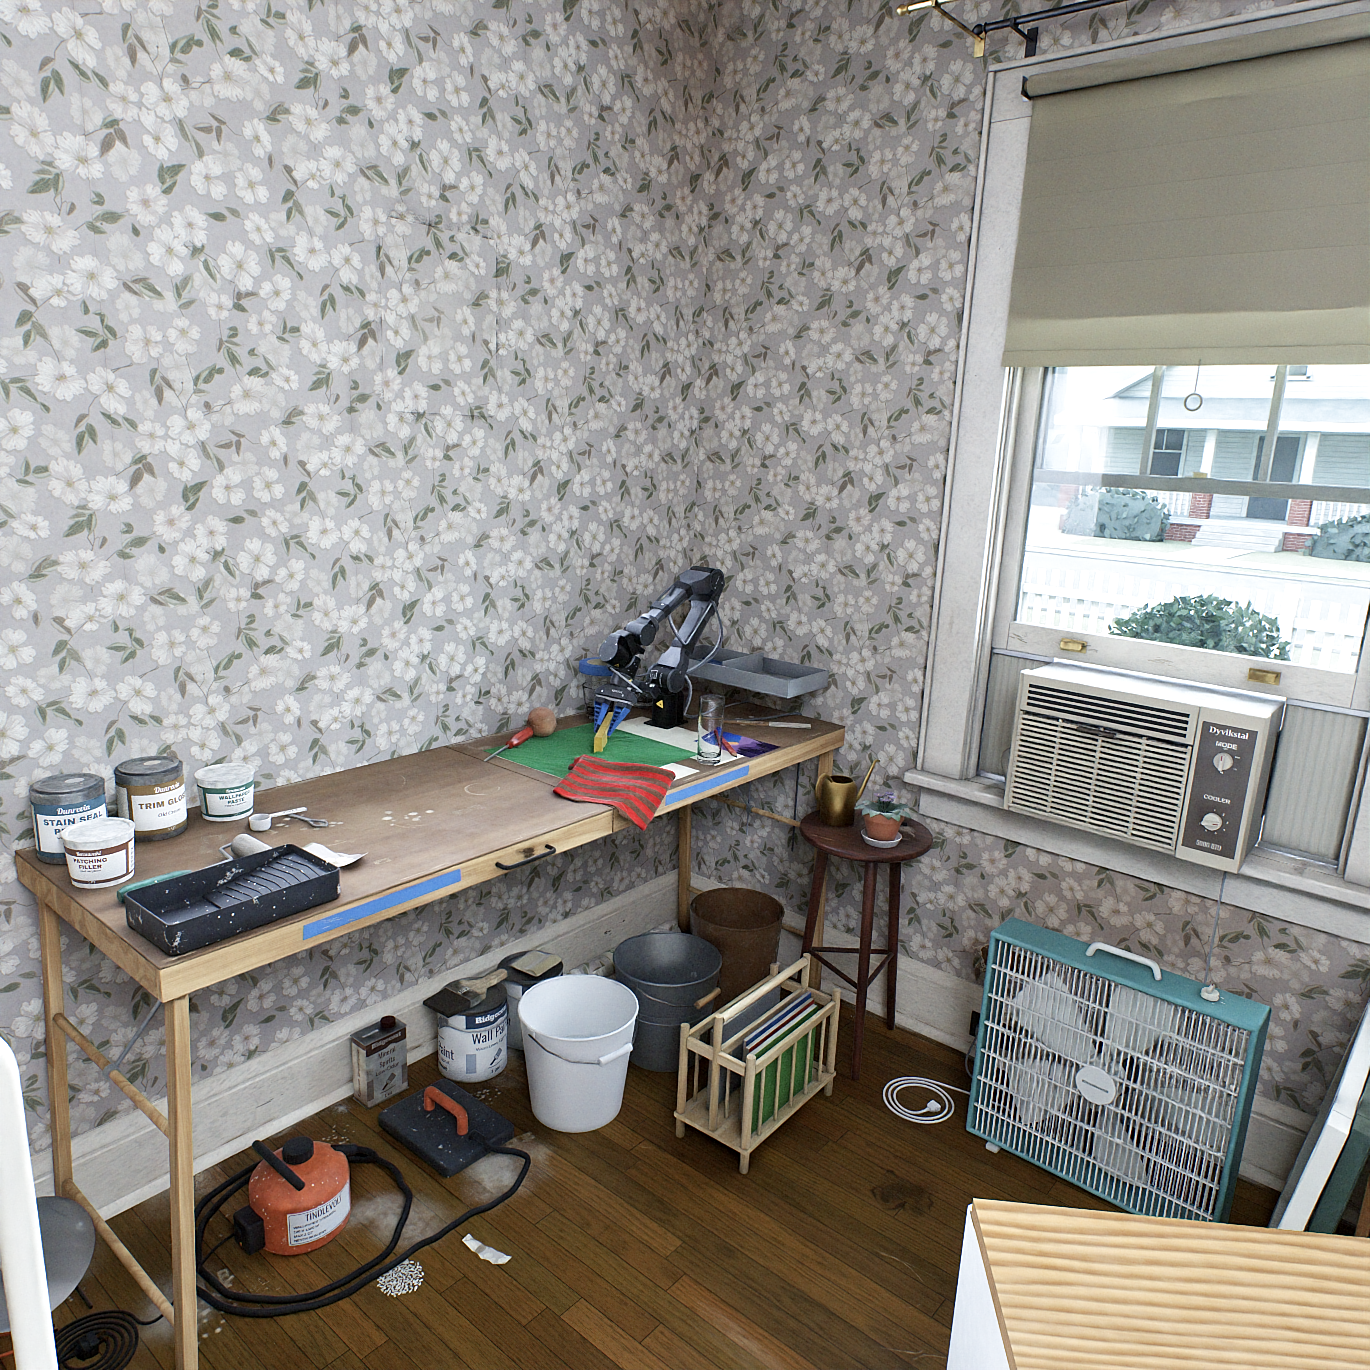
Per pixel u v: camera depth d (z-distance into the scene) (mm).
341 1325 1780
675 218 2708
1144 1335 897
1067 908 2451
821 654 2792
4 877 1766
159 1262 1895
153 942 1445
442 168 2153
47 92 1600
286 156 1901
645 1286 1889
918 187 2407
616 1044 2252
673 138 2648
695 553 3024
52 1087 1822
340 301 2036
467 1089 2427
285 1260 1912
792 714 2799
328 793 2064
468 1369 1708
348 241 2025
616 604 2816
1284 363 1953
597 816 2022
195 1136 2118
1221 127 1966
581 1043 2205
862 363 2573
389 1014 2455
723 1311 1843
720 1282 1905
